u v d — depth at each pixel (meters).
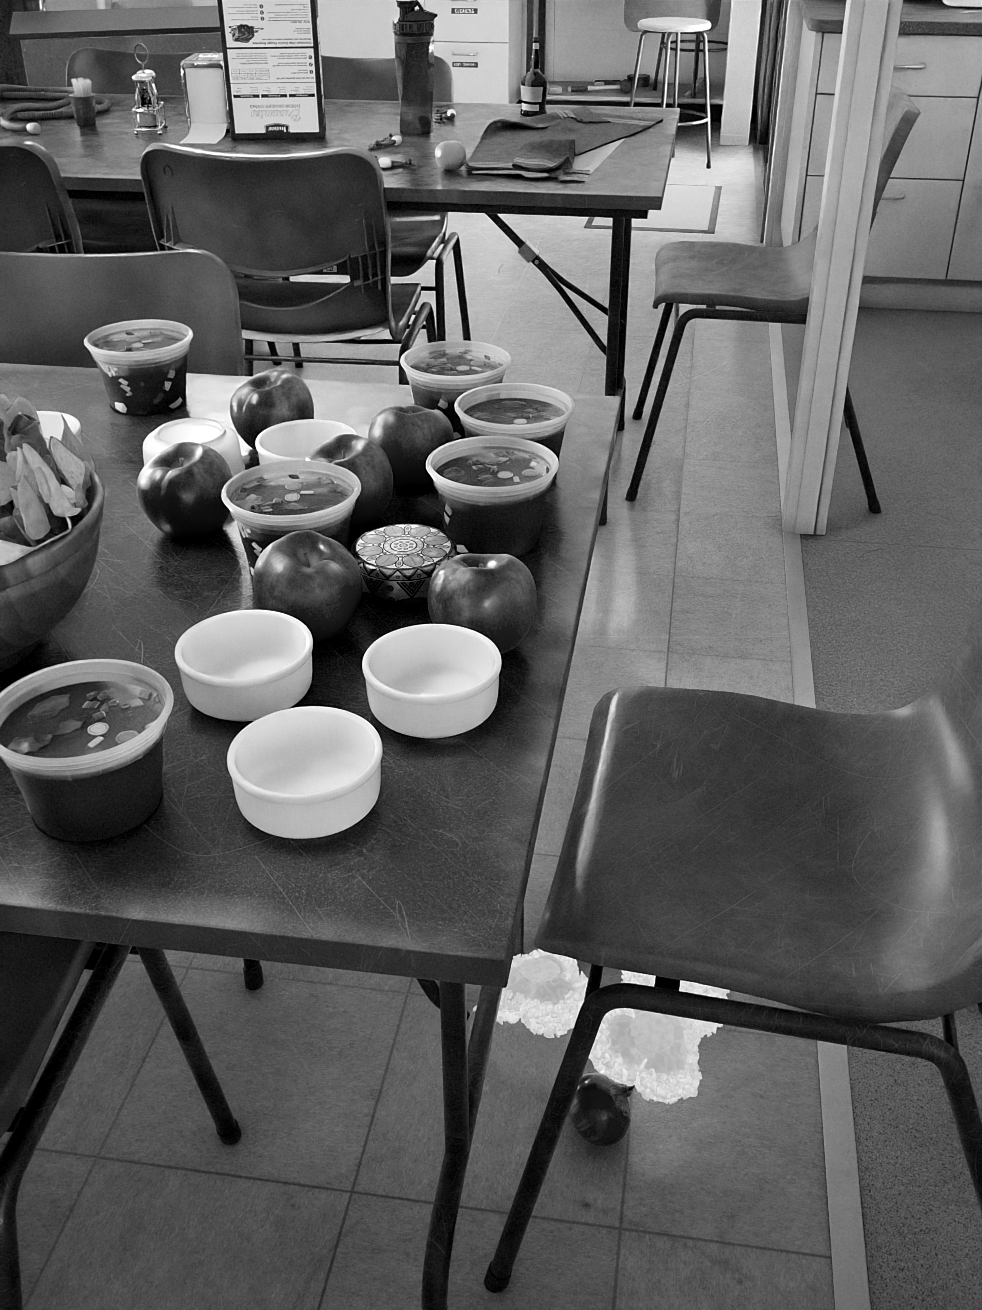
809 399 2.685
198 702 0.943
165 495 1.158
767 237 4.770
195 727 0.949
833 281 2.549
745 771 1.385
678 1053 1.524
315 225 2.386
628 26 6.127
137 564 1.162
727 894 1.222
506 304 4.237
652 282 4.442
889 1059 1.625
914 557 2.752
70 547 0.937
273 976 1.745
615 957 1.144
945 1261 1.395
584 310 4.183
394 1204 1.454
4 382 1.549
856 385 3.610
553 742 0.954
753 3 5.815
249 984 1.719
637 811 1.316
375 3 6.416
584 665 2.397
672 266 2.971
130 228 3.335
